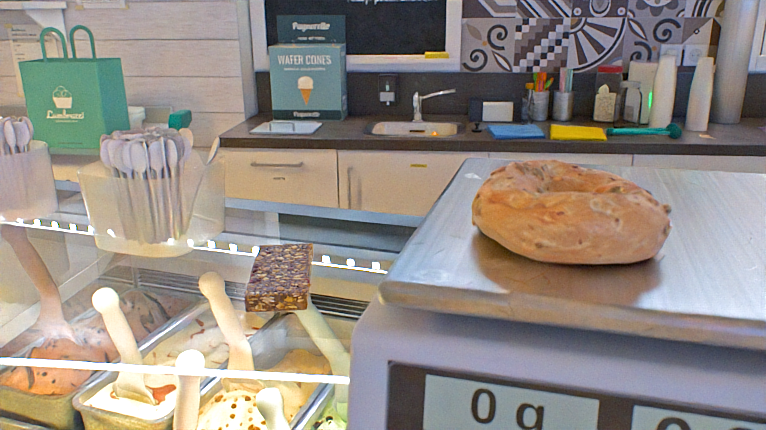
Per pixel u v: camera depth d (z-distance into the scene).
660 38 2.588
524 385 0.255
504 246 0.296
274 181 2.417
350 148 2.316
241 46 2.648
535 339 0.264
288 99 2.638
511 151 2.254
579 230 0.270
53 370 0.962
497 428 0.259
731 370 0.241
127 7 2.616
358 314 1.135
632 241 0.271
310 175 2.393
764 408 0.233
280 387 0.908
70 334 0.979
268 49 2.770
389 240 0.631
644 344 0.259
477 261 0.289
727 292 0.256
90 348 1.009
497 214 0.290
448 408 0.264
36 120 2.279
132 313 1.101
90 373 0.980
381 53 2.722
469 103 2.603
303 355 1.164
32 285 1.097
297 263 0.511
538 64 2.674
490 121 2.592
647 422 0.243
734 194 0.383
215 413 0.876
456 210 0.358
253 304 0.459
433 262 0.288
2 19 2.698
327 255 0.601
